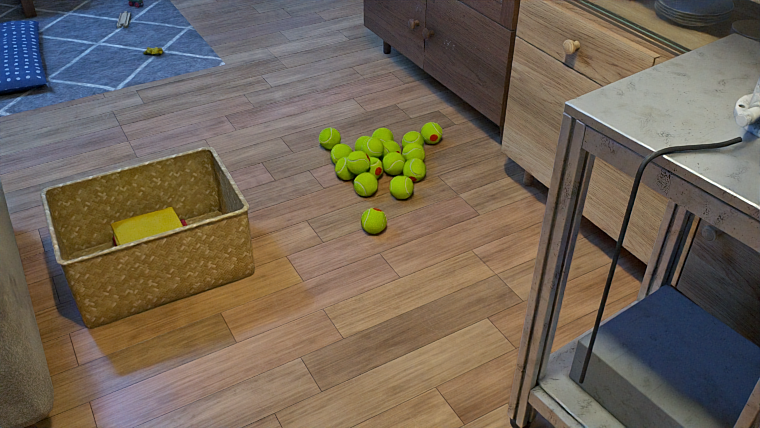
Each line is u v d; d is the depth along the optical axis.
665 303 1.297
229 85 2.477
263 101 2.389
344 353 1.525
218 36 2.796
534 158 1.835
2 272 1.101
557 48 1.631
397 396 1.437
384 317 1.609
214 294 1.666
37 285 1.689
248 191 1.987
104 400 1.428
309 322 1.596
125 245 1.489
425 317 1.609
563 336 1.565
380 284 1.693
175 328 1.581
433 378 1.473
